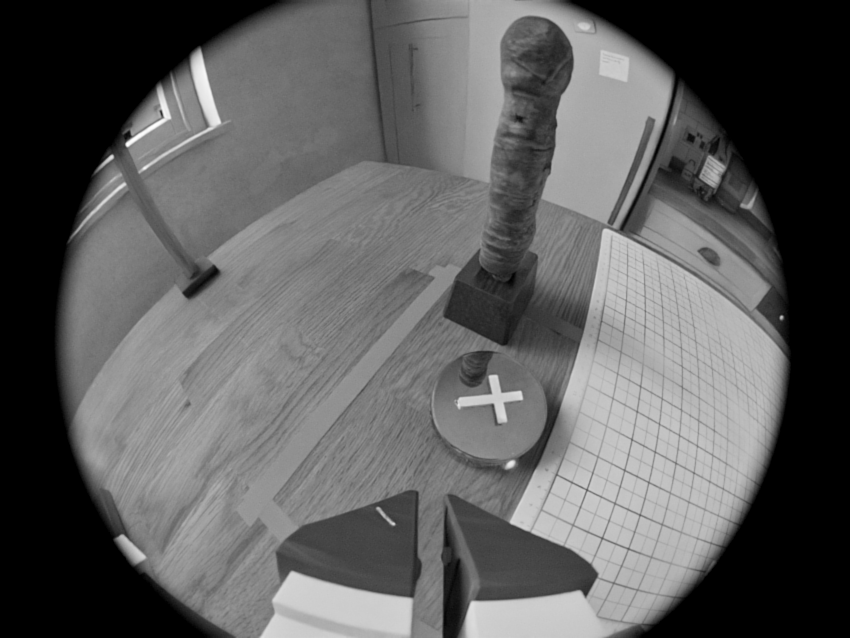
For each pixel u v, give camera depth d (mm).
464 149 760
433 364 197
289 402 181
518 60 69
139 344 220
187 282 260
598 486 134
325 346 209
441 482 148
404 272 257
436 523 134
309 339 214
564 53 58
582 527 121
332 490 145
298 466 154
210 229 588
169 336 224
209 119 444
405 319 222
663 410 158
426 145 879
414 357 201
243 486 143
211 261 302
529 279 195
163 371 197
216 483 142
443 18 436
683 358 183
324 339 213
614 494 130
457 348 204
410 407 178
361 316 226
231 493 139
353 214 335
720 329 201
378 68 676
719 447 129
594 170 570
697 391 162
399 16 465
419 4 405
